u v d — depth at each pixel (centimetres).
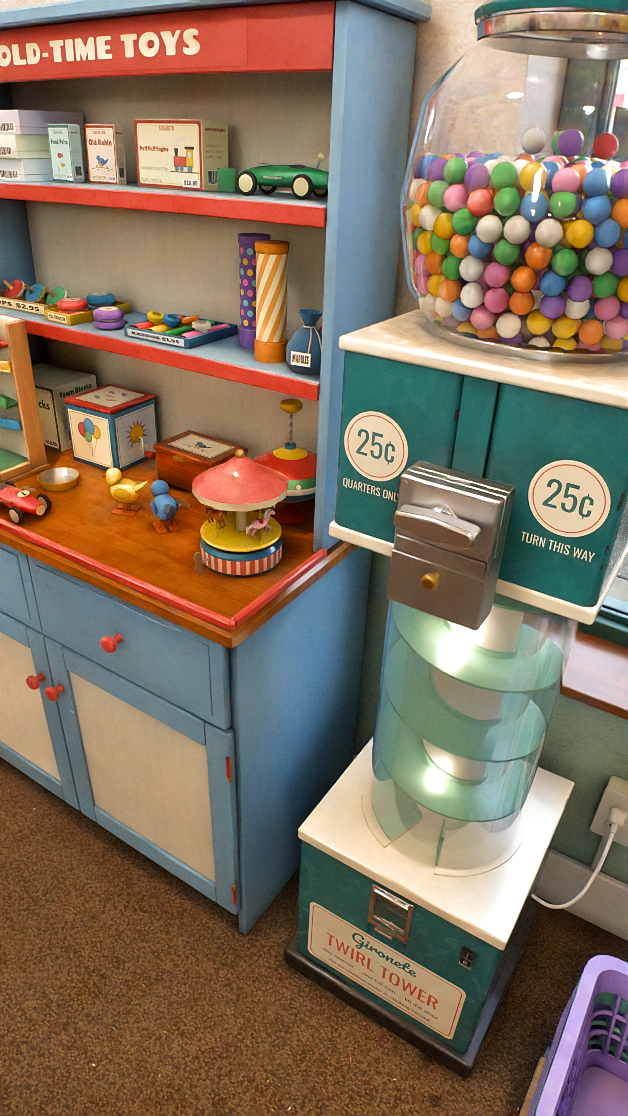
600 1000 104.7
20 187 119.3
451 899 105.5
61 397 146.6
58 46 103.1
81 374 152.9
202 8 88.7
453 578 74.6
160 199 104.7
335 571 124.4
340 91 84.1
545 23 57.9
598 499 67.2
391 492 79.8
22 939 139.0
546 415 66.6
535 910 144.1
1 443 147.8
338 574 125.9
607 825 130.0
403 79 94.0
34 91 131.6
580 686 126.5
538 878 130.3
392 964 118.2
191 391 142.4
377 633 147.1
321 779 151.2
